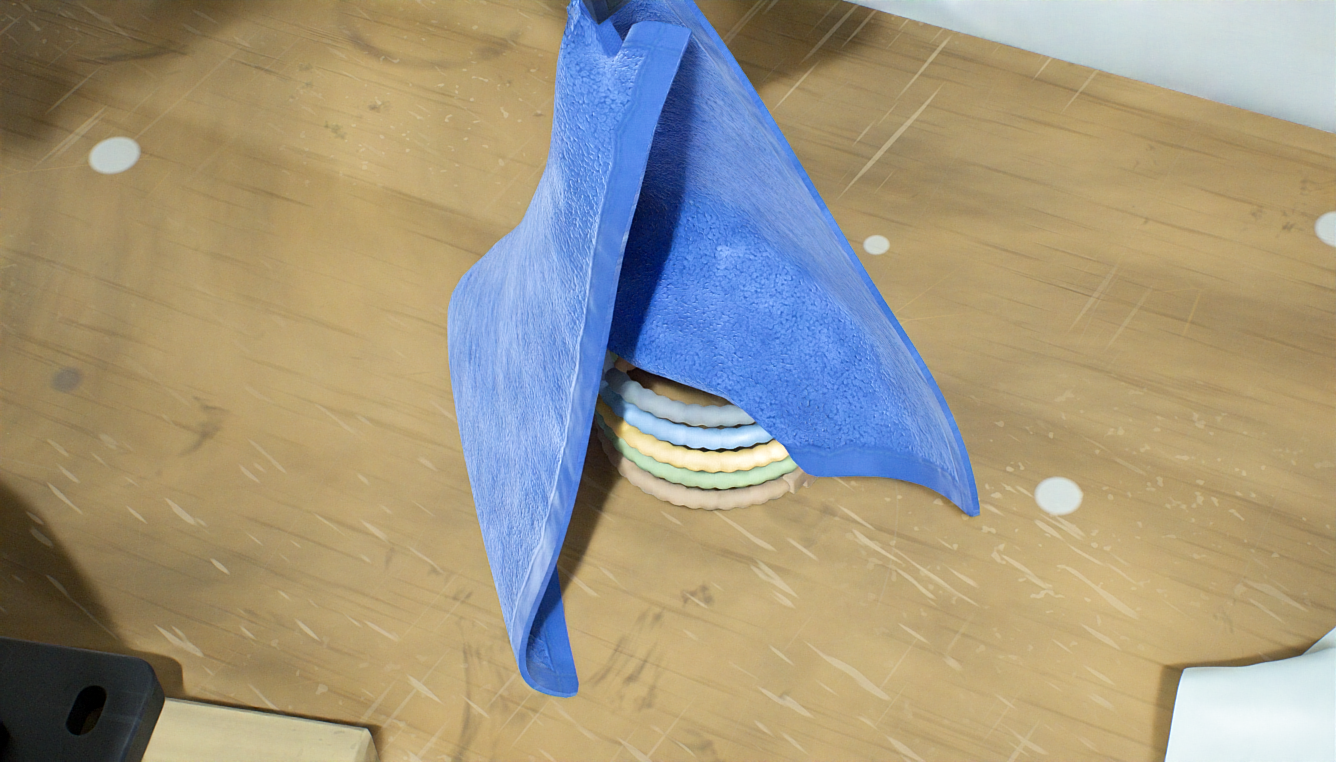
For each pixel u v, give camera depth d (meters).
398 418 0.676
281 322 0.701
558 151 0.517
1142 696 0.604
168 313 0.706
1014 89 0.739
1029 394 0.666
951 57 0.749
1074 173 0.715
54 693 0.595
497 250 0.638
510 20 0.774
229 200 0.733
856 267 0.551
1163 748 0.595
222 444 0.675
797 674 0.615
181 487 0.667
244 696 0.623
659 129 0.583
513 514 0.595
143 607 0.643
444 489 0.660
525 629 0.590
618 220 0.510
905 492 0.648
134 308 0.709
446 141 0.742
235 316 0.704
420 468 0.665
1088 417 0.659
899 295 0.691
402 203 0.727
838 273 0.579
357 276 0.710
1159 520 0.637
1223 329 0.675
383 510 0.657
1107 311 0.682
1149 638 0.615
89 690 0.596
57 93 0.767
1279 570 0.625
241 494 0.664
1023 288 0.689
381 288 0.707
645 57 0.505
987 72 0.744
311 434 0.675
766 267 0.615
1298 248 0.691
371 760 0.597
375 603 0.638
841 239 0.547
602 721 0.611
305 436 0.675
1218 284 0.685
